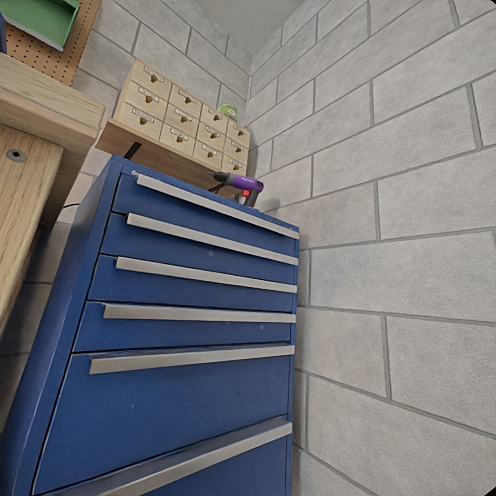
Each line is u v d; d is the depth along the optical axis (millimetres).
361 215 765
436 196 629
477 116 612
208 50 1376
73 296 409
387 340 627
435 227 613
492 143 577
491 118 591
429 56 741
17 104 222
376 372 627
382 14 914
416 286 610
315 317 792
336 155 898
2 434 633
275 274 729
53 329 458
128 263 439
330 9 1146
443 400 526
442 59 711
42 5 831
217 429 537
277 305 714
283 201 1044
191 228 572
